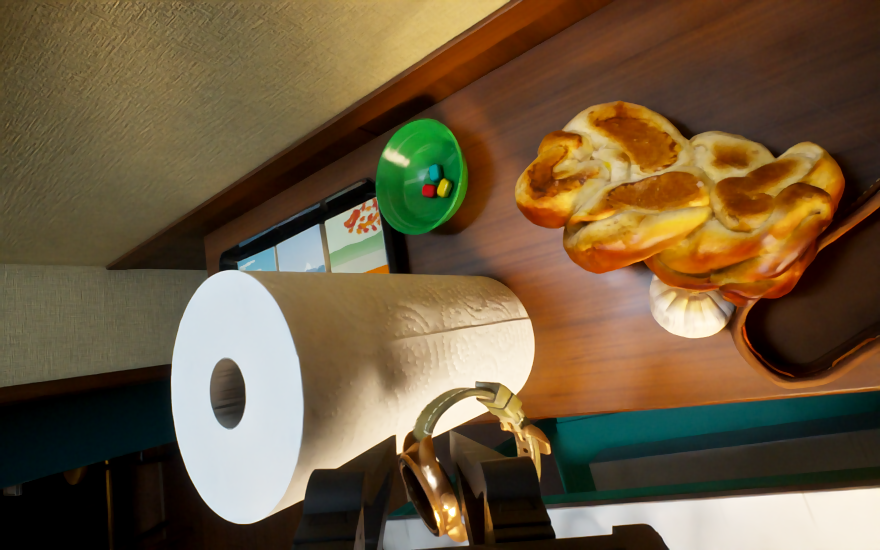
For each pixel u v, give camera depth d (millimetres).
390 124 564
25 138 454
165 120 471
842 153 325
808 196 258
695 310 323
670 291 335
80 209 631
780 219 256
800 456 725
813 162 275
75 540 2552
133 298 919
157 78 408
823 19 334
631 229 302
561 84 447
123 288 909
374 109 516
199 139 518
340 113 520
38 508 2463
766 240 259
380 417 271
